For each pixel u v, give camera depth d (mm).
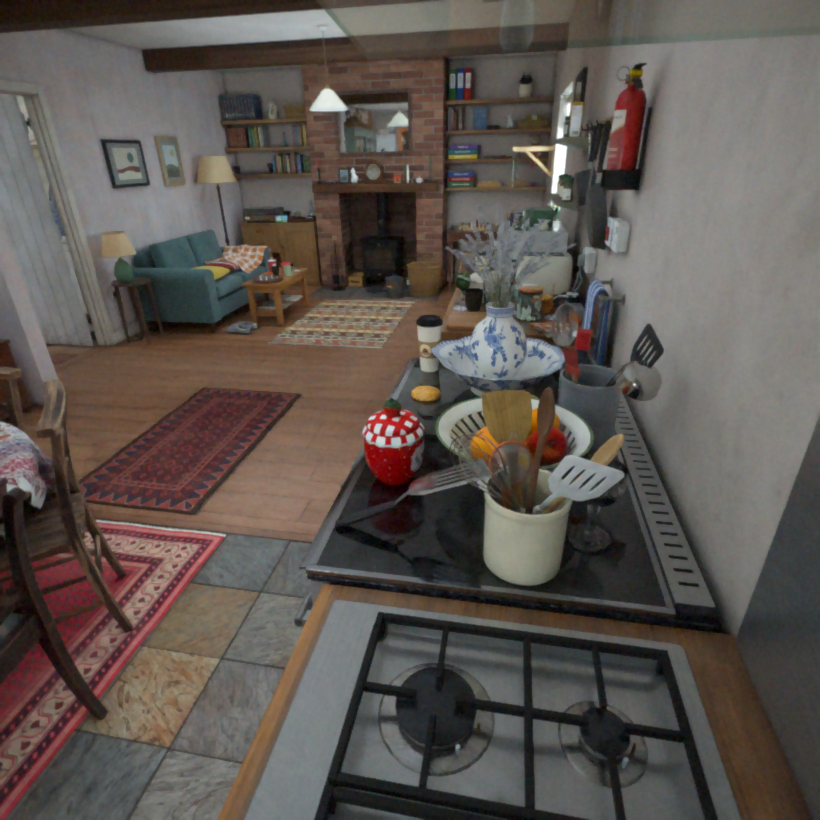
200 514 2499
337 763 579
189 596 2033
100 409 3579
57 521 1743
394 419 1015
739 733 623
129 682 1703
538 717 628
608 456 764
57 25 3166
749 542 721
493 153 6157
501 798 582
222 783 1423
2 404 2027
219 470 2839
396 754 624
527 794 547
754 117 790
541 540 771
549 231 2622
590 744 611
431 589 829
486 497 799
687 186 1078
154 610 1966
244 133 6407
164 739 1534
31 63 3853
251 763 604
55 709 1617
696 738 615
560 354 1449
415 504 1011
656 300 1250
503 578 823
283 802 563
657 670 710
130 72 4830
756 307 745
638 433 1237
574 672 720
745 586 725
